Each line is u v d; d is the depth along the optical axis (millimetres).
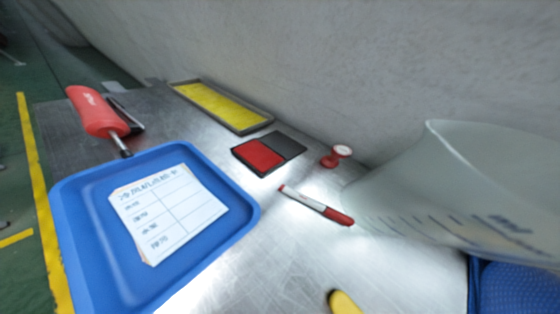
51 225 743
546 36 109
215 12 298
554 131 135
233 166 272
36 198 826
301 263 177
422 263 190
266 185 250
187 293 149
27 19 4145
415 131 209
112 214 191
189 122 355
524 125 144
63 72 1992
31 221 747
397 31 156
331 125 303
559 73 115
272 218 211
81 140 279
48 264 640
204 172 253
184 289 151
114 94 412
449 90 160
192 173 249
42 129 289
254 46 293
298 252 184
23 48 2485
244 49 316
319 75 246
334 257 185
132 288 146
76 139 280
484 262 194
